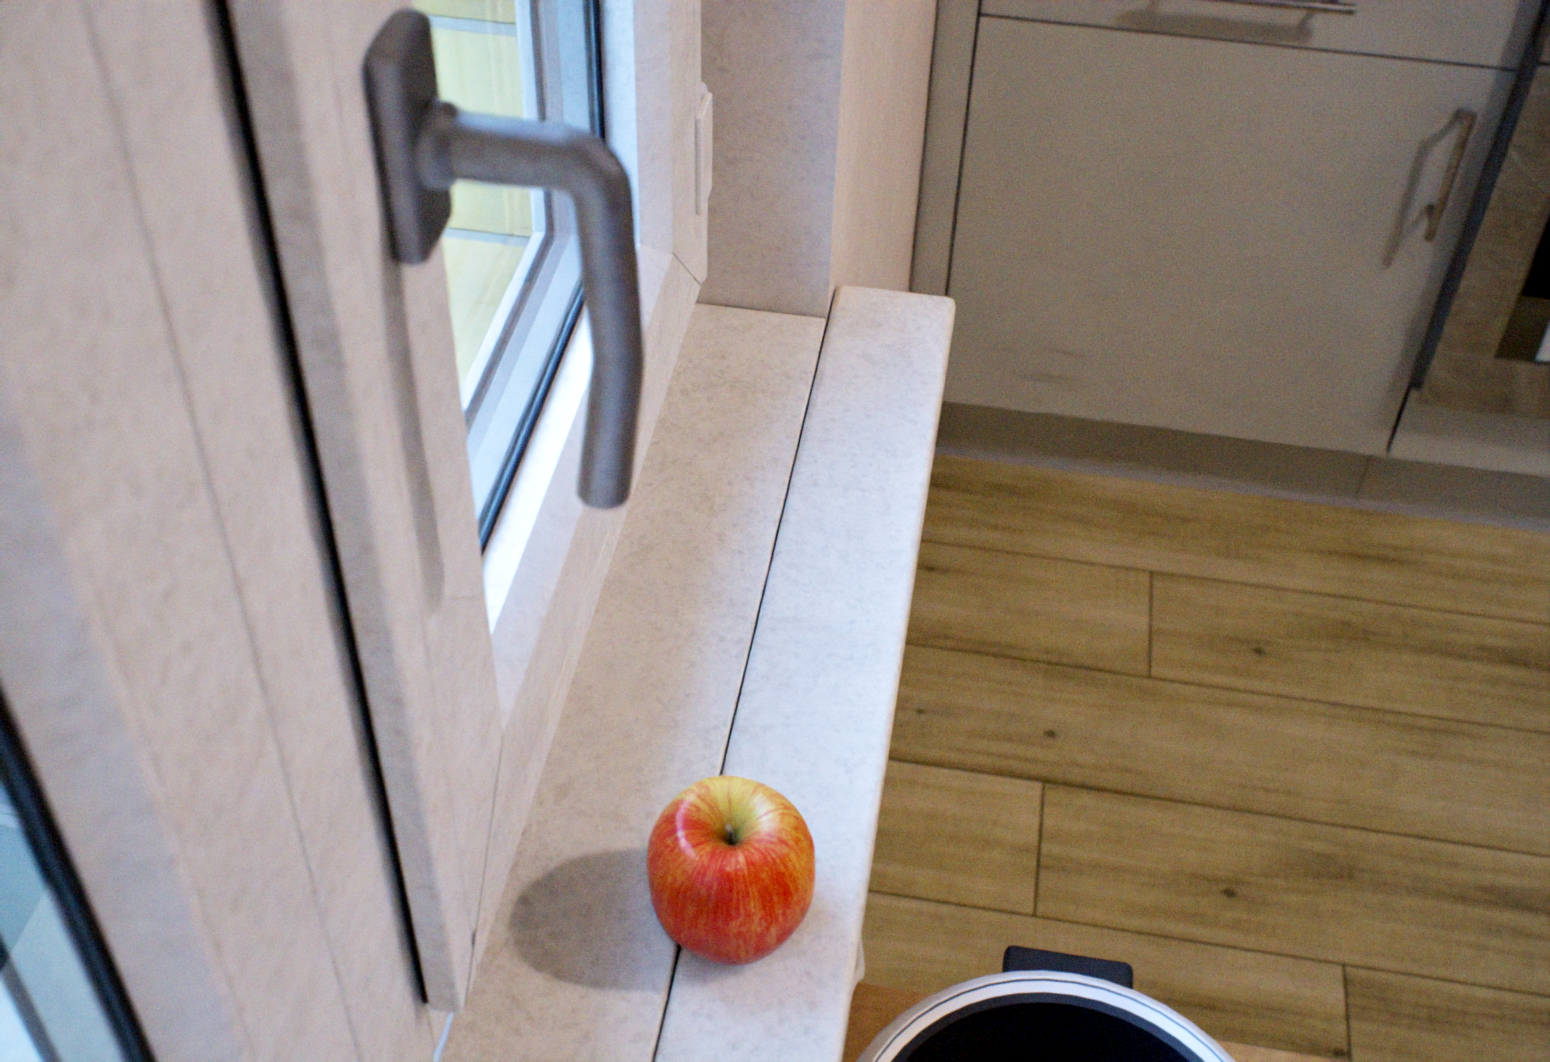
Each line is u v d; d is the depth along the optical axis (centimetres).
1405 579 241.9
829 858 84.1
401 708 58.9
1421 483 247.2
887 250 172.0
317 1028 59.8
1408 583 241.3
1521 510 247.5
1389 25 196.3
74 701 40.8
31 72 34.6
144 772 43.6
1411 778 217.2
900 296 116.1
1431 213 209.0
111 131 38.0
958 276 228.6
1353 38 198.1
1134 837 209.9
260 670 50.7
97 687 41.0
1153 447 250.7
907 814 211.4
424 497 57.4
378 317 50.7
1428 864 208.1
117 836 44.2
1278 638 233.4
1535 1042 191.7
